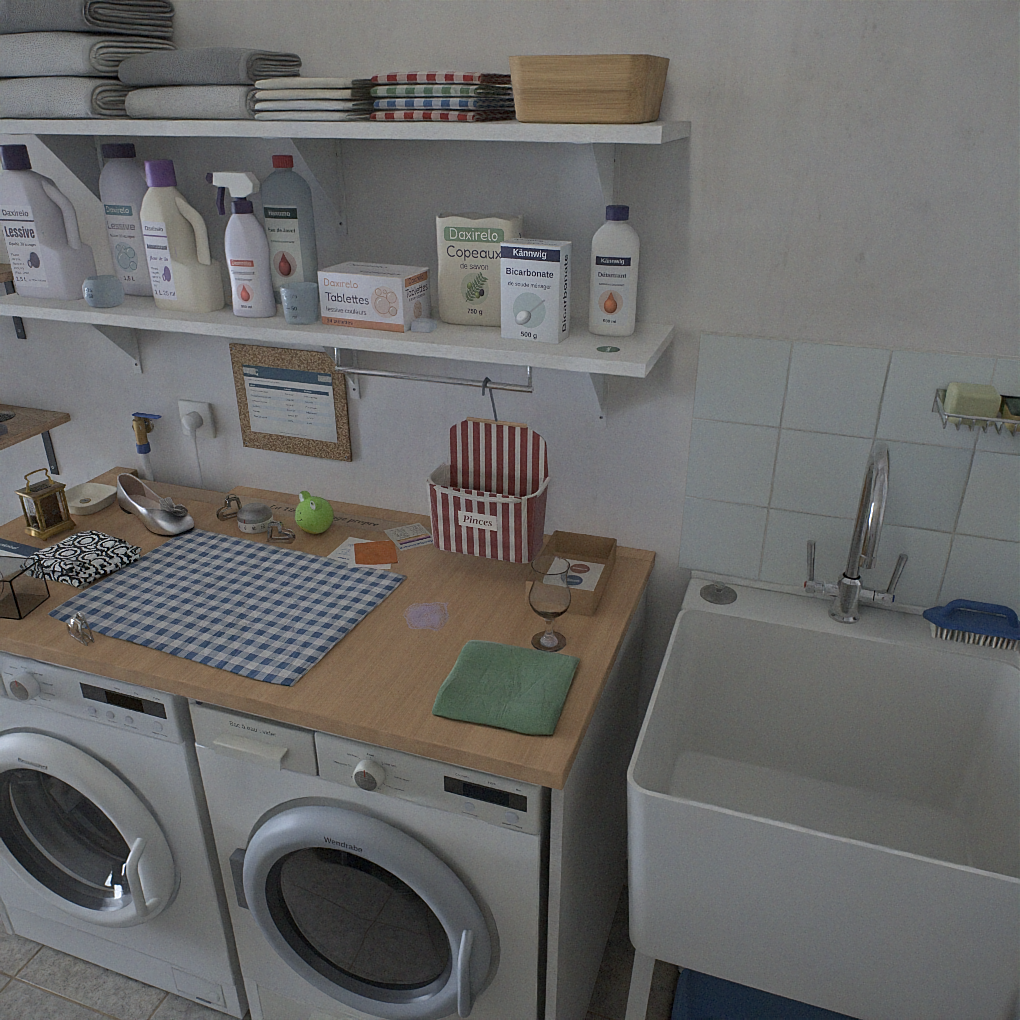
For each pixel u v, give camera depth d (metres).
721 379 1.487
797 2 1.236
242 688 1.286
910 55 1.218
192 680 1.304
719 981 1.733
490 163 1.474
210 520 1.793
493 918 1.363
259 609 1.477
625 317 1.394
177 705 1.402
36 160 1.777
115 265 1.681
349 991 1.494
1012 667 1.404
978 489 1.421
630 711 1.734
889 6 1.202
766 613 1.547
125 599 1.507
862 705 1.520
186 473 1.994
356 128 1.269
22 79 1.451
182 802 1.497
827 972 1.192
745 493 1.557
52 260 1.629
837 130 1.285
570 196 1.453
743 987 1.718
